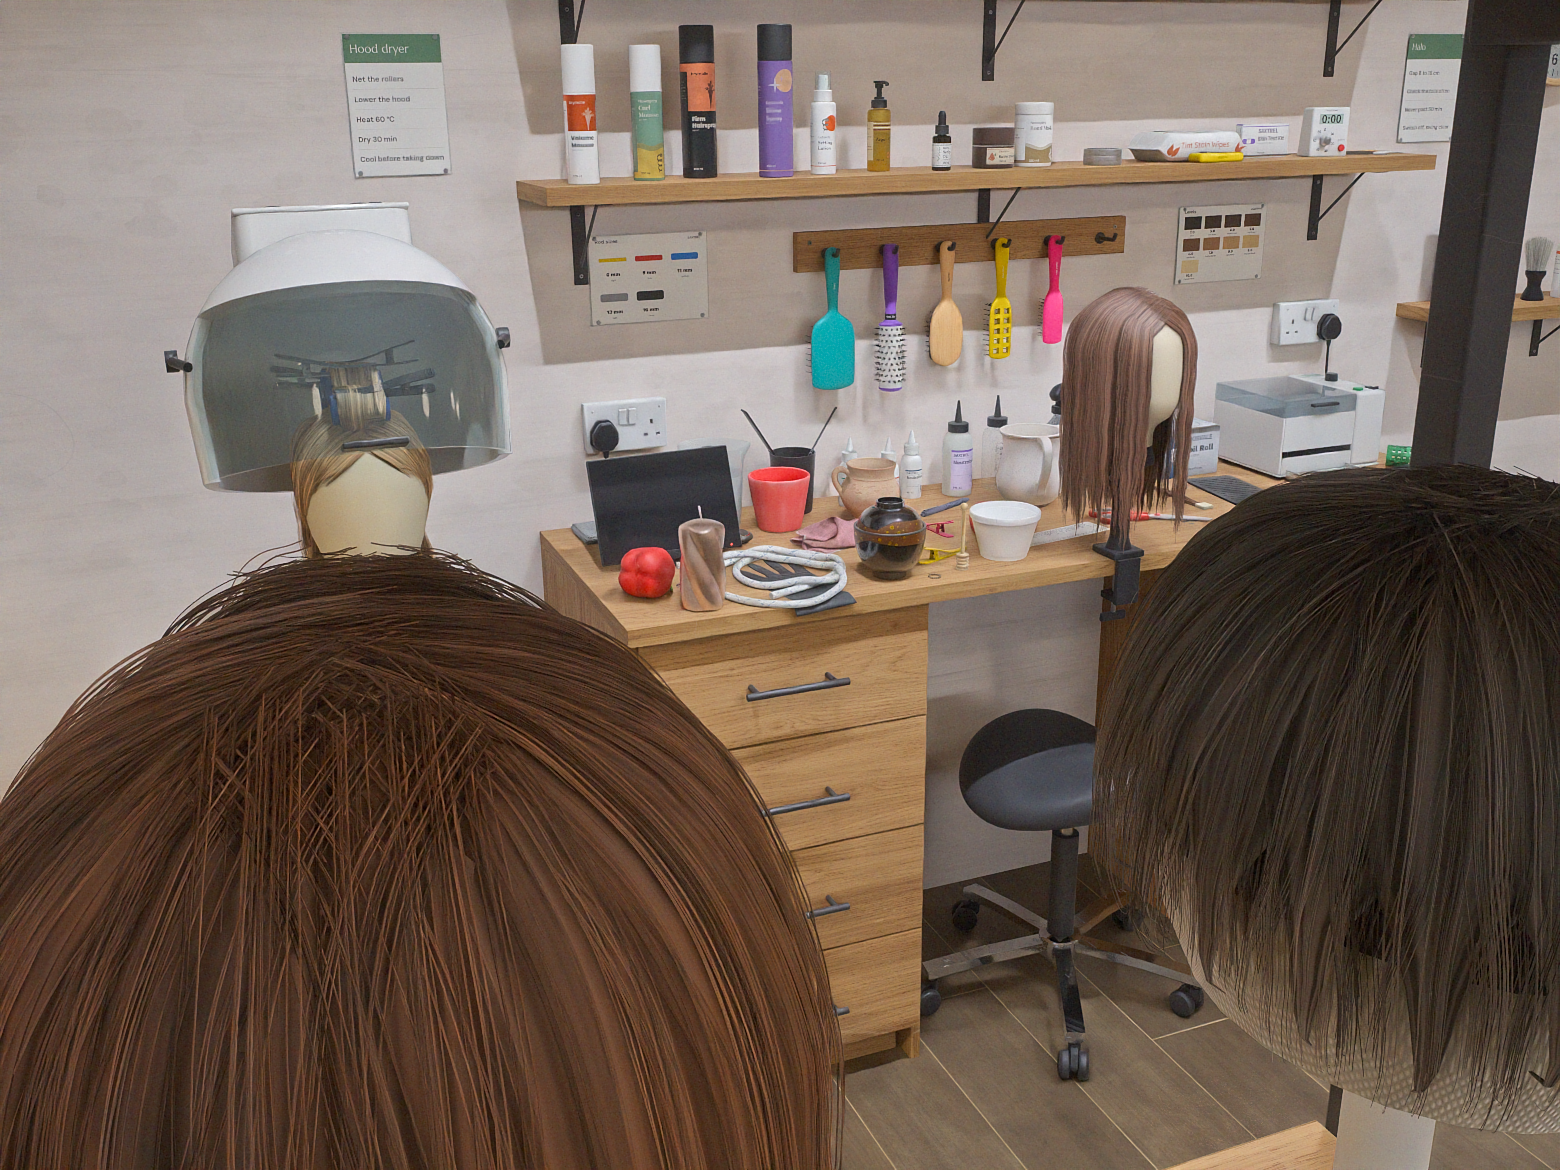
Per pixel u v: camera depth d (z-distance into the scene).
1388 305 3.178
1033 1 2.665
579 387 2.559
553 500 2.602
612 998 0.230
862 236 2.655
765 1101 0.257
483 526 2.568
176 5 2.163
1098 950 2.748
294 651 0.276
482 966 0.220
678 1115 0.234
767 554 2.410
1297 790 0.341
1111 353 2.259
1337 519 0.375
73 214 2.192
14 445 2.253
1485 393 0.569
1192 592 0.388
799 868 2.384
